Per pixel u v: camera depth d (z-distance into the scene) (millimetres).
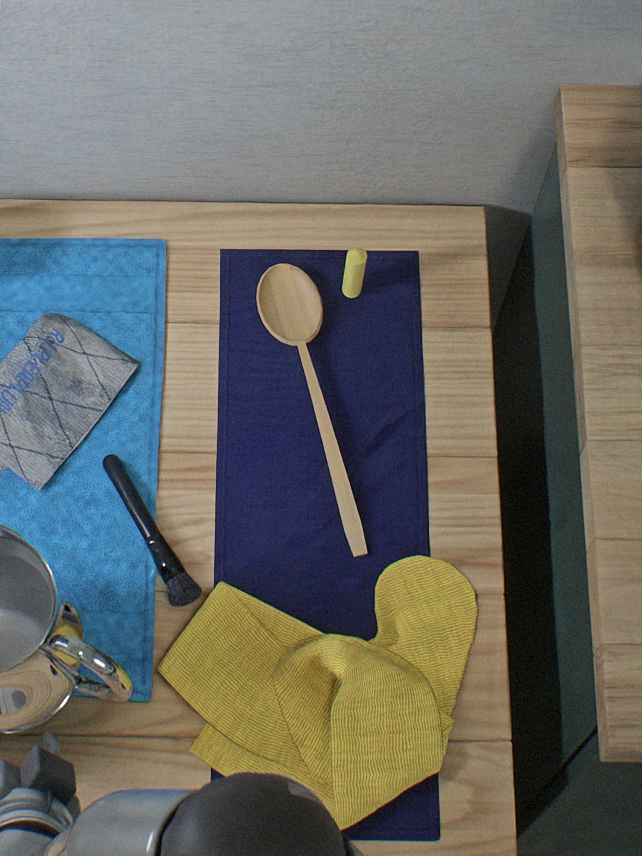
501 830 1583
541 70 1639
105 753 1610
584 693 1561
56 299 1797
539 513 1802
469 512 1709
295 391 1759
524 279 1917
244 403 1754
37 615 1625
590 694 1536
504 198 1854
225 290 1805
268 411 1750
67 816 1259
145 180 1830
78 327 1769
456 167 1798
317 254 1823
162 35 1597
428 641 1645
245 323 1790
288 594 1673
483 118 1715
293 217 1841
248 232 1834
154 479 1717
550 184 1772
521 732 1881
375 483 1720
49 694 1520
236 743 1609
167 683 1638
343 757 1592
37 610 1625
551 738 1711
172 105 1701
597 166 1622
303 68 1642
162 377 1766
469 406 1755
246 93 1681
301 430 1742
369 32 1589
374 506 1710
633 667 1427
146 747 1613
